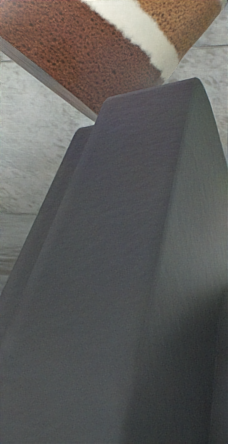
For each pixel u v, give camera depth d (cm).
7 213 53.3
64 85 23.7
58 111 43.5
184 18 25.0
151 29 24.3
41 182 49.5
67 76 23.6
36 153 47.3
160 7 24.1
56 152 46.5
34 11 22.9
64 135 45.0
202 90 5.1
